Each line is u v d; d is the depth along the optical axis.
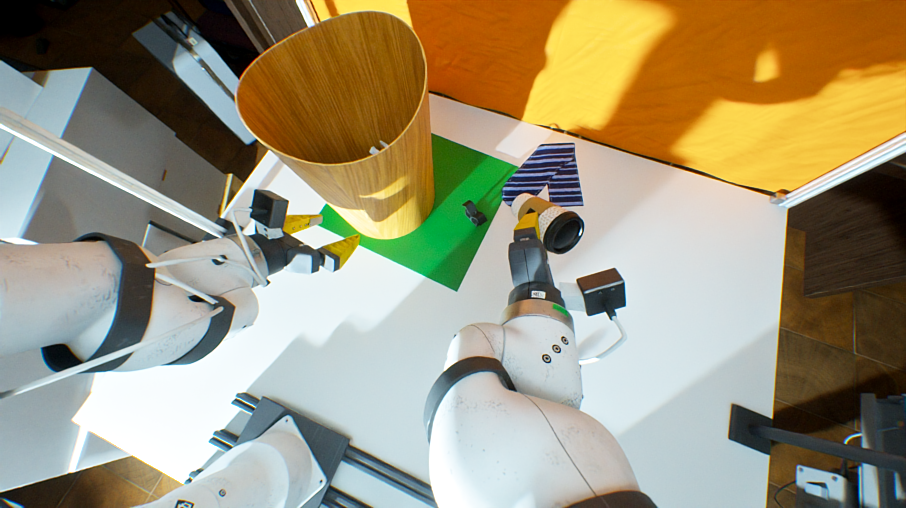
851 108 0.491
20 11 2.052
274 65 0.456
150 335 0.264
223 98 1.491
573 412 0.197
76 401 0.914
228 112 1.546
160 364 0.290
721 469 0.519
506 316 0.315
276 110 0.479
